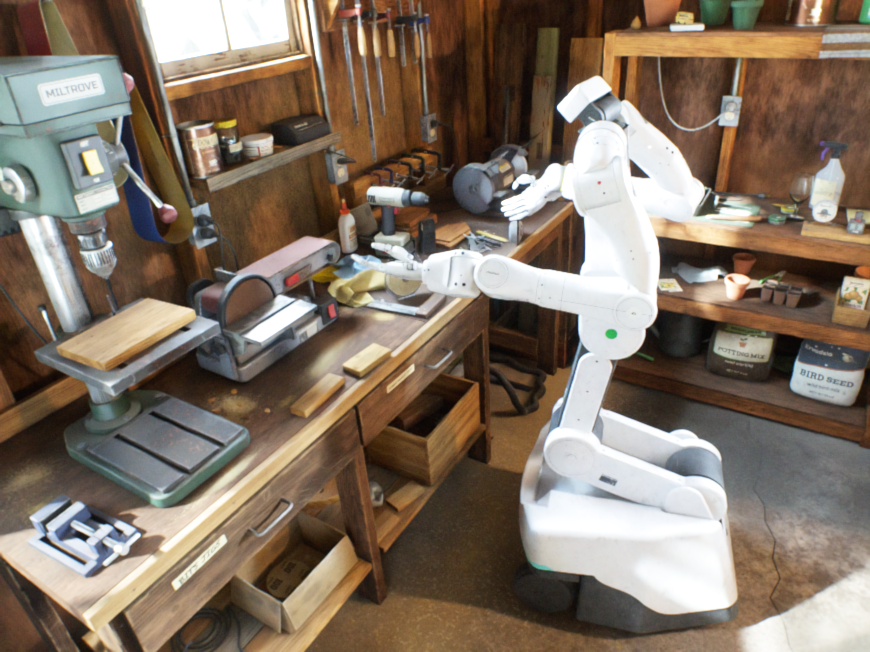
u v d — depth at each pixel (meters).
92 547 1.074
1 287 1.324
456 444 2.197
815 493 2.209
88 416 1.401
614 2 2.626
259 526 1.334
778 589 1.888
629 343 1.510
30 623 1.679
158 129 1.616
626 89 2.549
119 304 1.711
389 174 2.402
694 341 2.800
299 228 2.253
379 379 1.586
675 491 1.657
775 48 1.957
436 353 1.853
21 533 1.164
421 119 2.592
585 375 1.631
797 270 2.727
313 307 1.502
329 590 1.711
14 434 1.431
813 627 1.772
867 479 2.248
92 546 1.071
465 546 2.113
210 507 1.195
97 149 0.994
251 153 1.872
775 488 2.243
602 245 1.445
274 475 1.359
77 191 0.999
